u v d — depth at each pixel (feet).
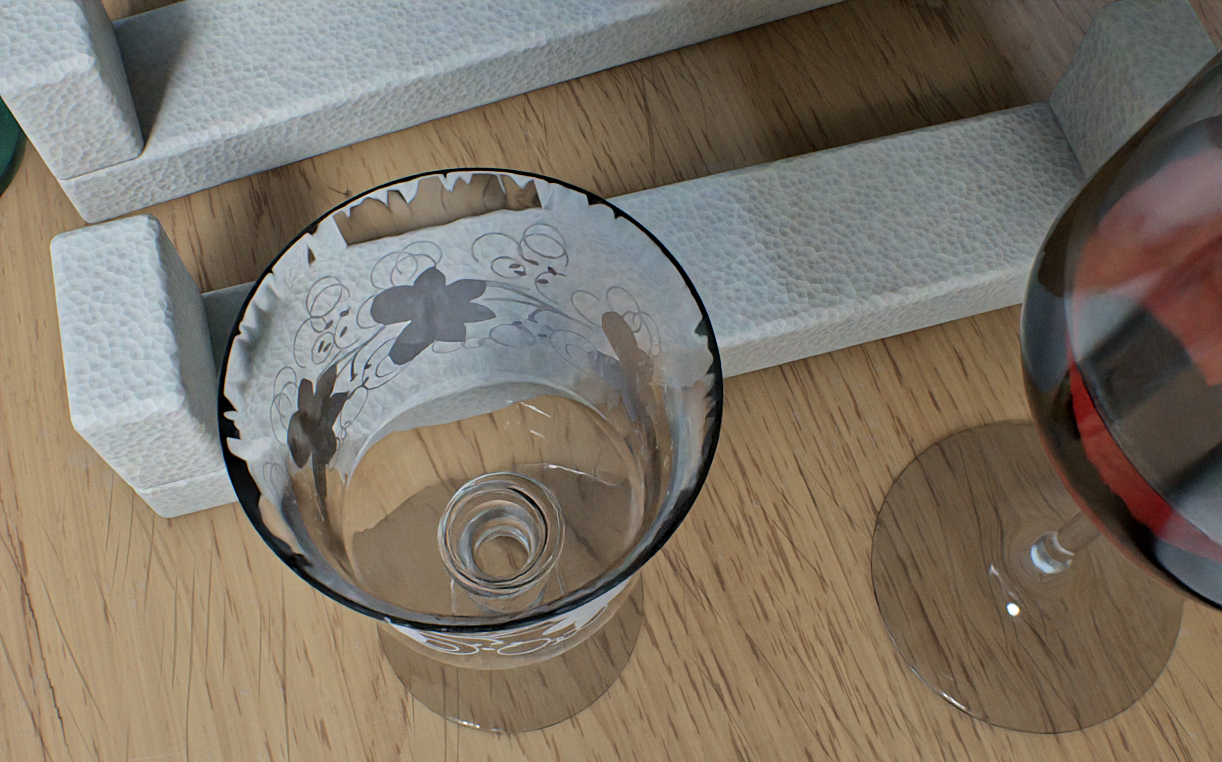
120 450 0.998
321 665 1.118
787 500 1.191
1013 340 1.264
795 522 1.183
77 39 1.085
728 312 1.164
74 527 1.160
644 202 1.207
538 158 1.331
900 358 1.253
